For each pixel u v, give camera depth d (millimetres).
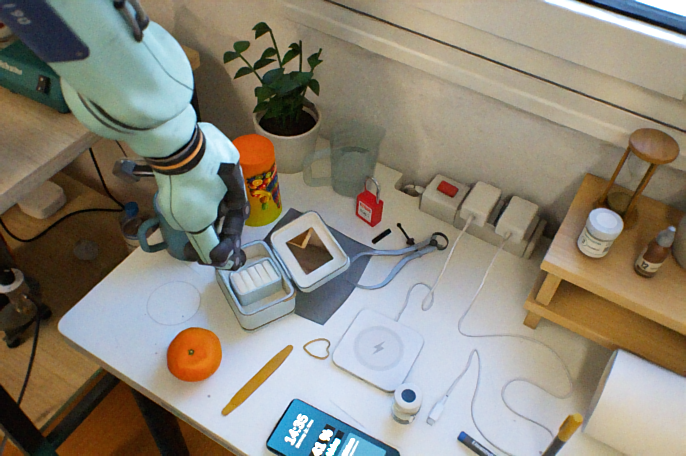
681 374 767
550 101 799
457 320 876
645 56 720
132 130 512
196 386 791
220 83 1182
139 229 851
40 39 409
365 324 853
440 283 917
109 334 832
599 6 734
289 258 872
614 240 740
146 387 786
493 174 976
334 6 920
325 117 1092
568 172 900
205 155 600
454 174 1020
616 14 728
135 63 461
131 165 643
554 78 820
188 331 786
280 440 740
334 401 788
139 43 461
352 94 1022
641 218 811
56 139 933
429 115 966
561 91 814
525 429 778
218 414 768
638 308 728
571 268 750
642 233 794
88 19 411
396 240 966
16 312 1283
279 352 824
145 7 1152
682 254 748
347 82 1011
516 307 896
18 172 885
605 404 703
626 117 786
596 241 736
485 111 906
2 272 1147
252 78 1125
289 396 789
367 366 811
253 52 1080
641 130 731
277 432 746
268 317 835
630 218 796
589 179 854
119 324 843
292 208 994
